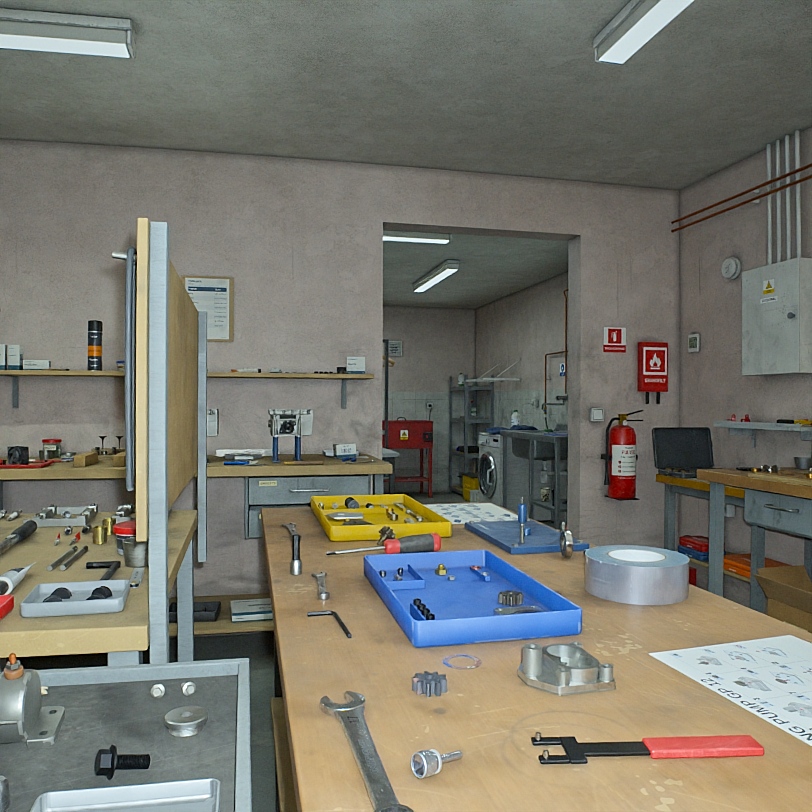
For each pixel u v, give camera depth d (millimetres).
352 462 2974
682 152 3347
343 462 3021
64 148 3238
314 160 3500
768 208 3209
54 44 2166
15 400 3191
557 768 491
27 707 590
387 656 714
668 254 3945
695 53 2378
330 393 3523
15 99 2751
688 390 3881
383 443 8296
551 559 1162
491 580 1013
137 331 800
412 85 2664
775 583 2546
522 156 3439
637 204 3901
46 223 3223
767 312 3118
